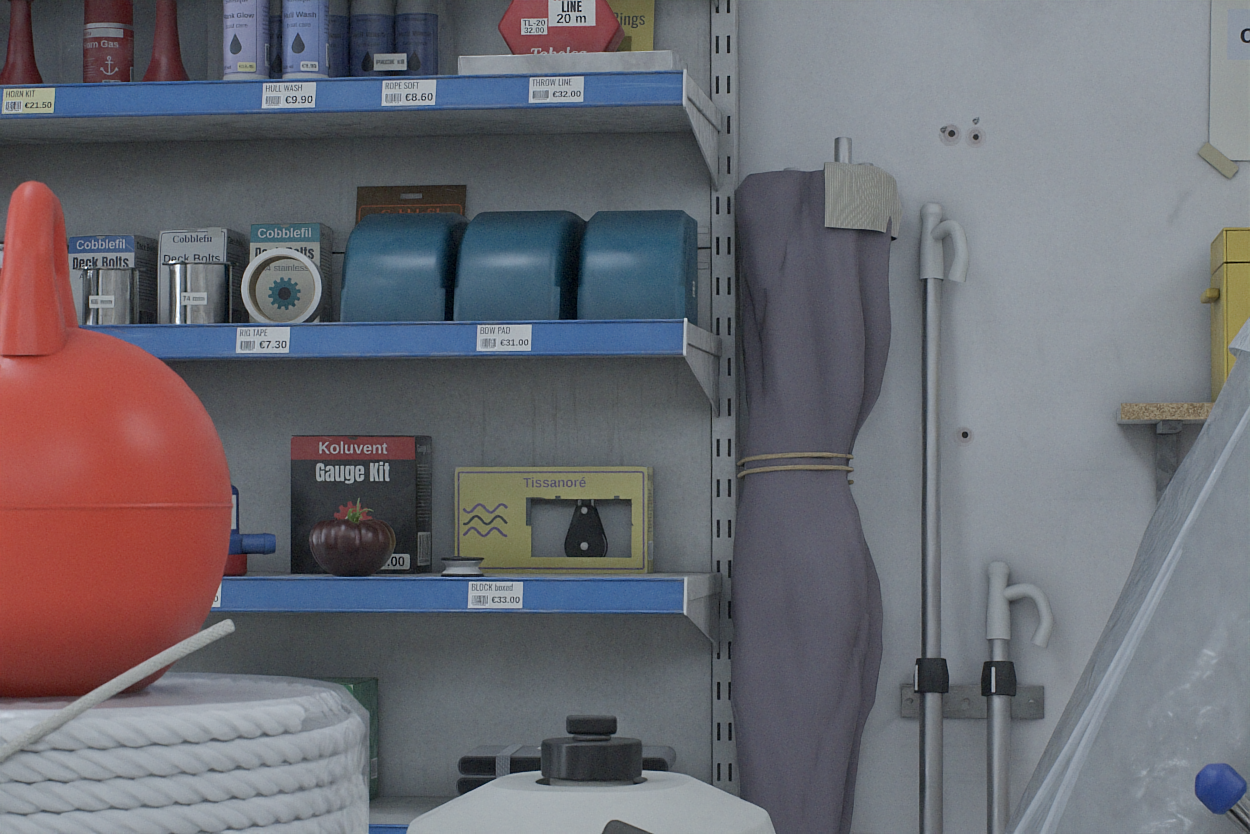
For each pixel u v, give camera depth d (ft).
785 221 11.900
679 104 11.042
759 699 11.612
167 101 11.335
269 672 12.443
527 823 5.755
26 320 4.789
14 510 4.666
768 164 12.353
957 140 12.243
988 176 12.221
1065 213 12.172
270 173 12.497
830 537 11.664
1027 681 12.146
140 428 4.777
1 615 4.695
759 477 11.798
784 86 12.352
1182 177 12.108
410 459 11.959
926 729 11.863
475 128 12.101
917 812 12.197
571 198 12.309
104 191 12.599
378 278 11.421
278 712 4.667
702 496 12.199
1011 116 12.214
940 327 12.120
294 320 11.454
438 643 12.342
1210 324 12.077
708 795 6.023
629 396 12.253
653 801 5.846
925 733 11.863
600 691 12.240
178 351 11.297
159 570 4.782
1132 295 12.125
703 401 12.209
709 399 11.925
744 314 11.984
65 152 12.629
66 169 12.626
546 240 11.378
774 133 12.353
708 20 12.246
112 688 4.478
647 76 11.083
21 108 11.412
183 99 11.327
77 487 4.691
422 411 12.377
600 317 11.307
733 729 12.137
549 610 11.055
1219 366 11.511
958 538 12.201
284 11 11.543
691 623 12.193
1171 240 12.108
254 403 12.482
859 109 12.305
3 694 4.797
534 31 11.344
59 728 4.459
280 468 12.458
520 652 12.292
